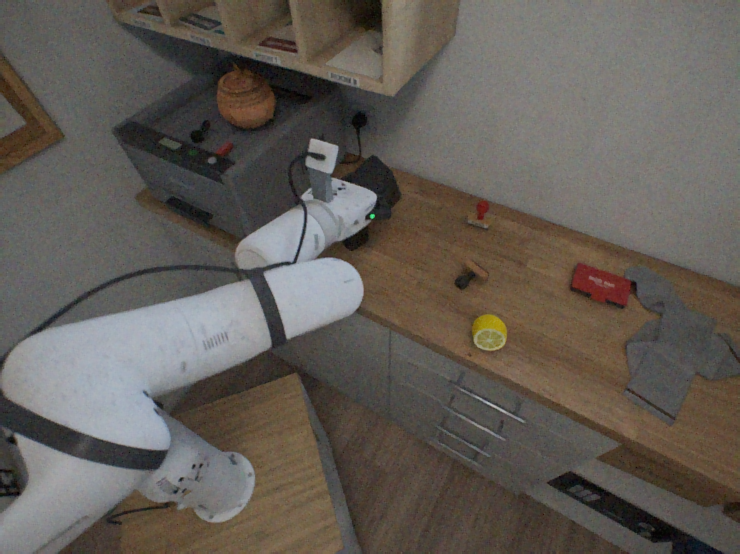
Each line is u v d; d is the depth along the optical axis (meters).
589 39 0.682
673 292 0.841
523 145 0.885
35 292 0.981
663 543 1.216
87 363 0.294
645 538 1.220
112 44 0.913
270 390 0.904
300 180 0.986
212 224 0.973
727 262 0.839
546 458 0.970
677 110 0.691
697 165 0.736
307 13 0.646
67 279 1.038
